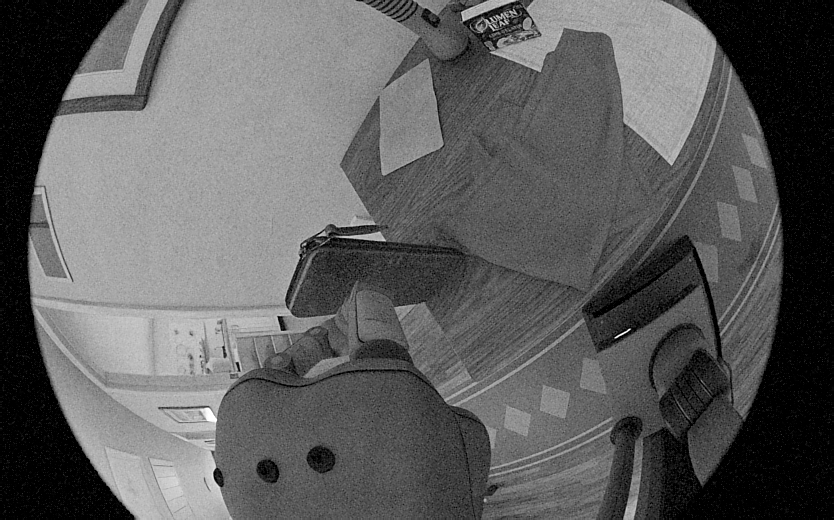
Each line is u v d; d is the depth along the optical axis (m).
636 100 0.137
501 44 0.240
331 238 0.184
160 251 0.409
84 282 0.232
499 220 0.256
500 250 0.248
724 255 0.310
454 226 0.284
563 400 0.797
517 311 0.249
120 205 0.261
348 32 0.321
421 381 0.058
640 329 0.330
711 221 0.364
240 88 0.304
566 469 0.680
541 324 0.228
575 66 0.179
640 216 0.155
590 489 0.534
